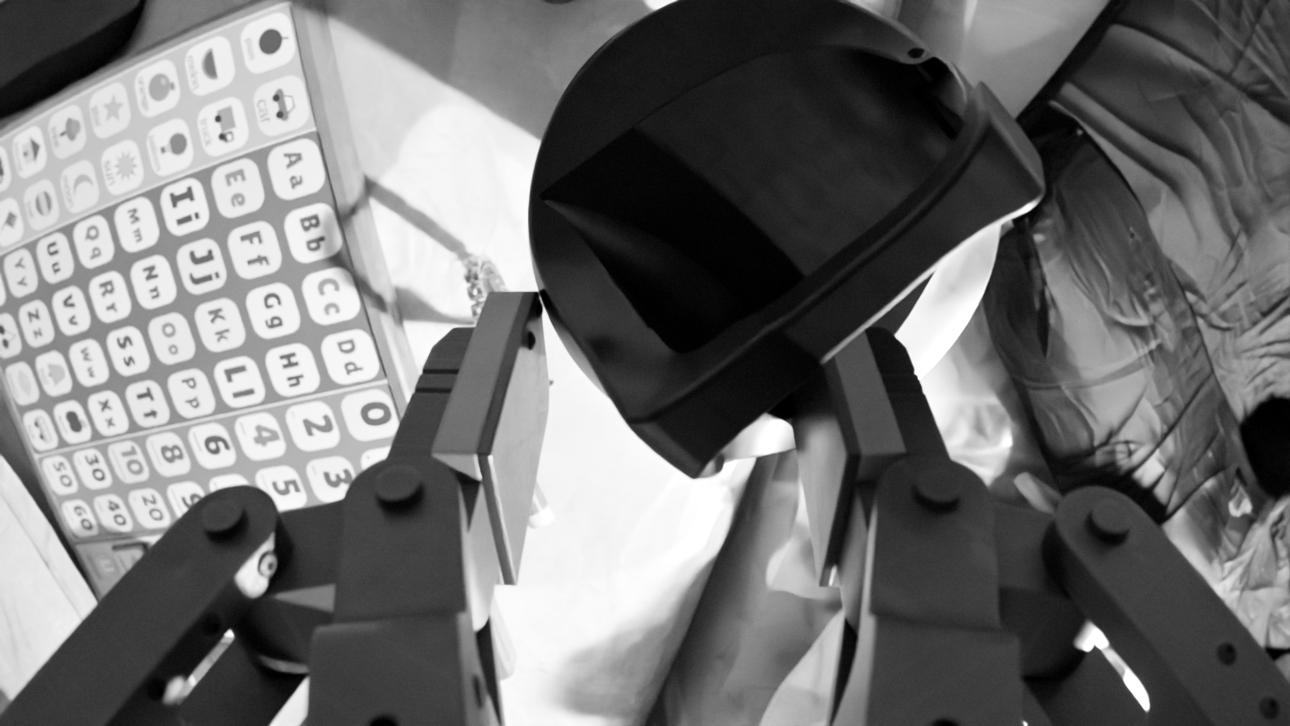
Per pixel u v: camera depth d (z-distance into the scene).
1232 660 0.051
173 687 0.059
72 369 0.339
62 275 0.321
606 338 0.098
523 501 0.100
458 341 0.107
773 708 0.398
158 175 0.308
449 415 0.088
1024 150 0.071
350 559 0.068
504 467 0.089
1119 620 0.059
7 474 0.339
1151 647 0.055
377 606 0.064
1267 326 0.319
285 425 0.353
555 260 0.107
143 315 0.331
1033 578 0.069
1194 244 0.306
